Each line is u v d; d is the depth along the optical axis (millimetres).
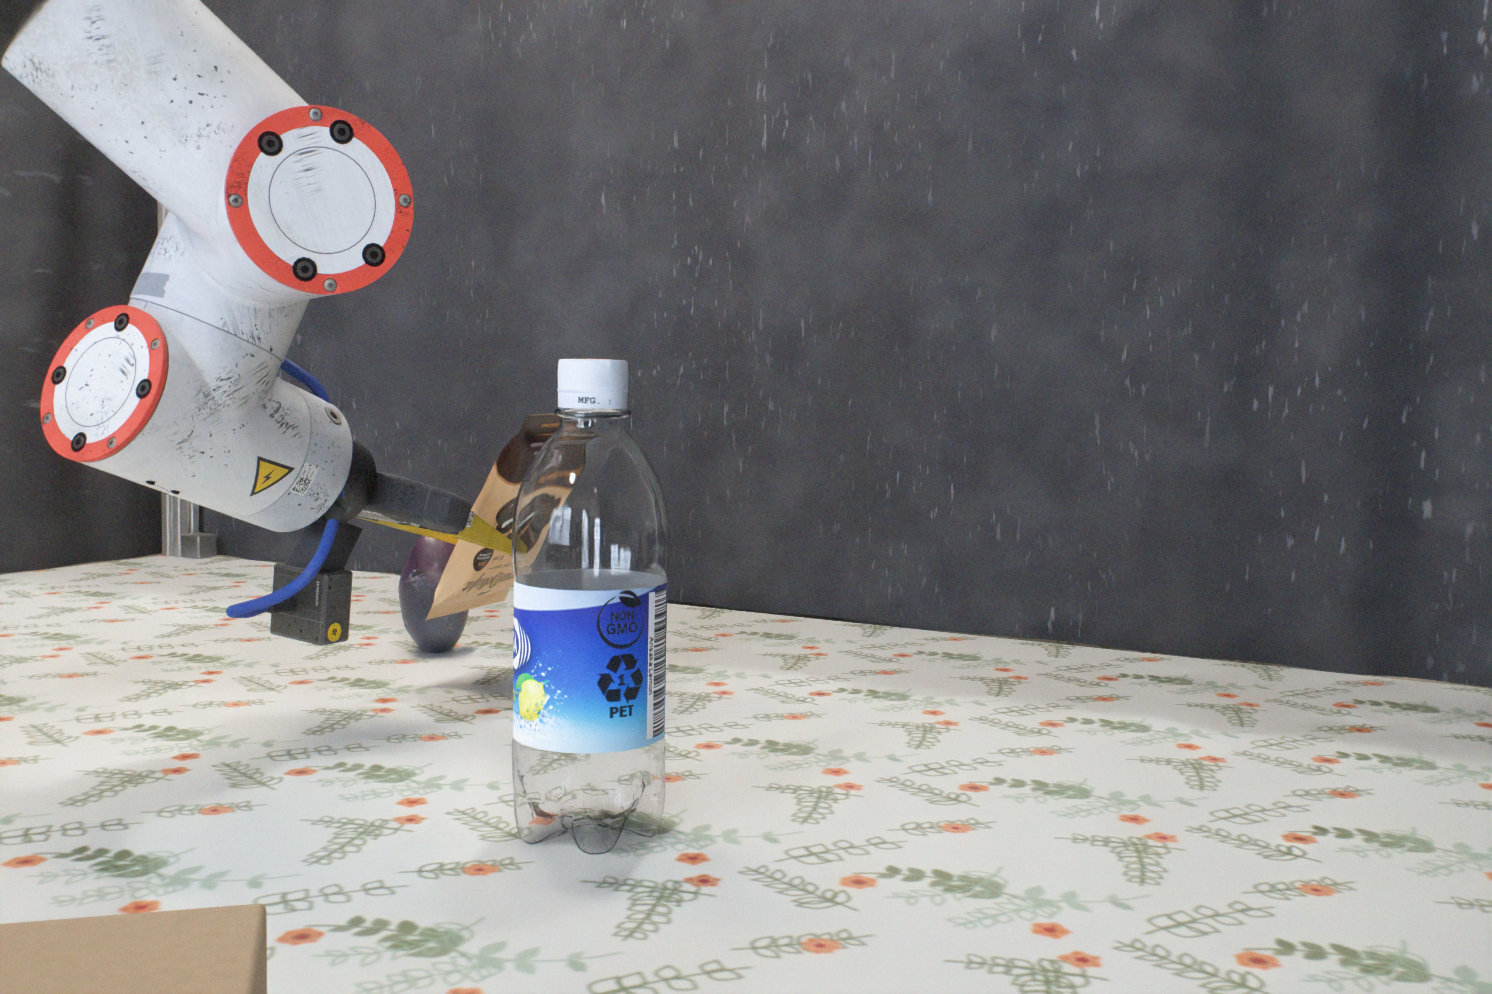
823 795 707
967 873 597
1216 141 1069
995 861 613
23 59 547
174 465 669
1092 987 485
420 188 1444
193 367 661
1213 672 1040
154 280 669
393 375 1471
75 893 555
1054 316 1144
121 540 1556
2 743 777
